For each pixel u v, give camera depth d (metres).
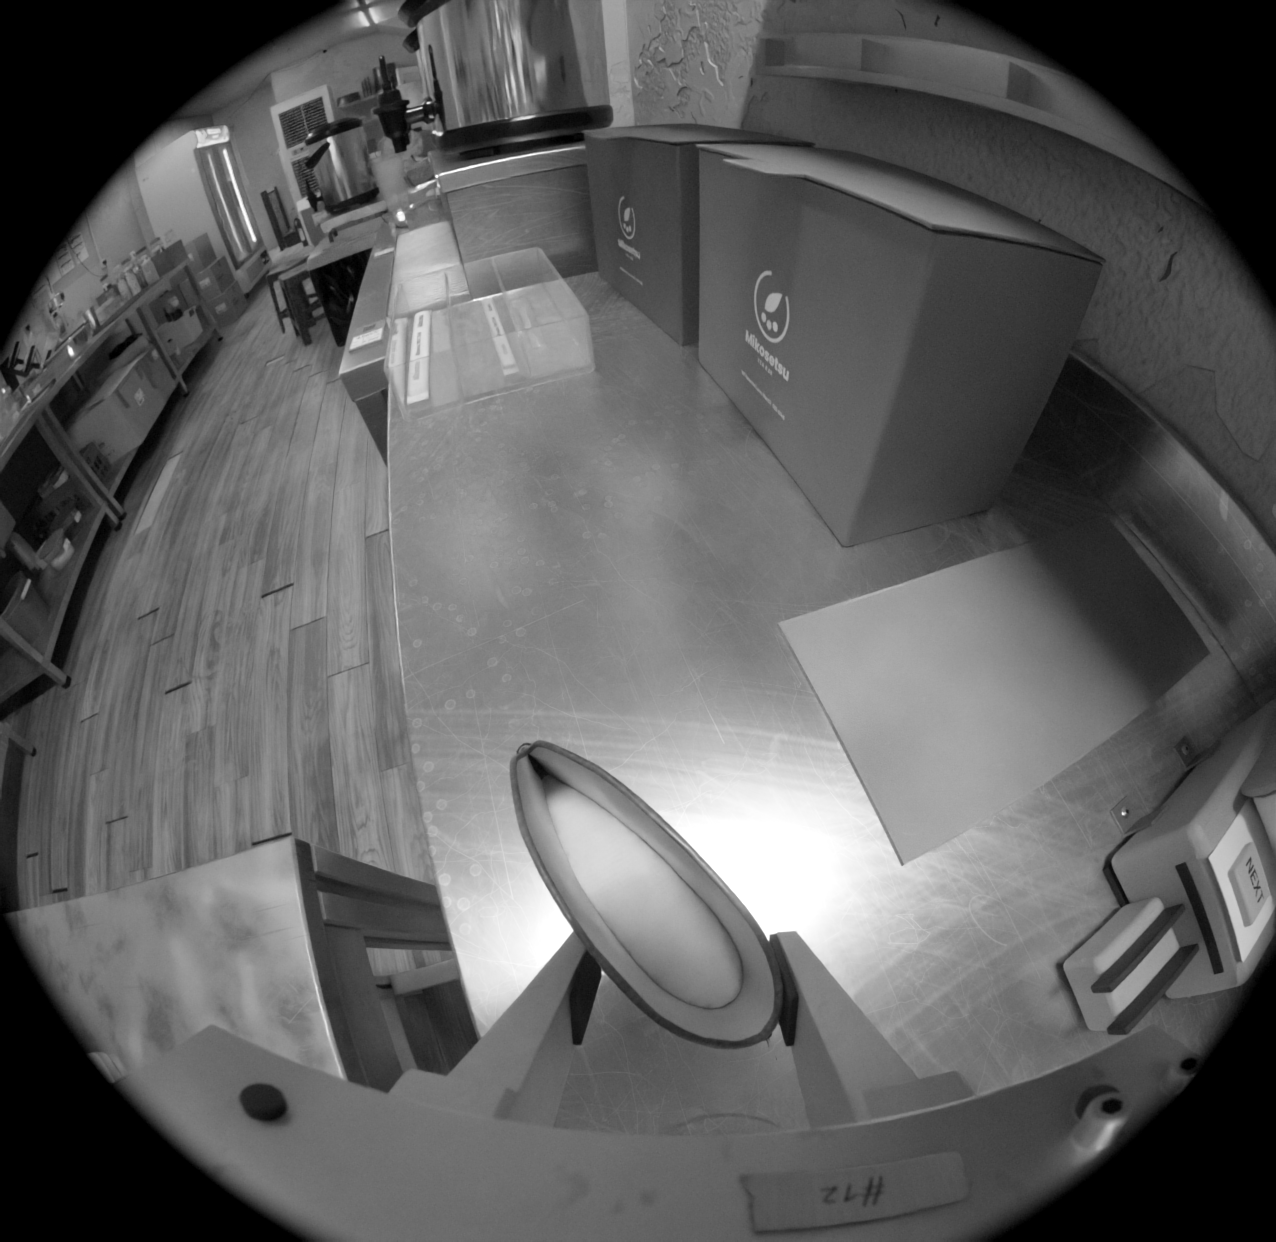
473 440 0.351
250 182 4.364
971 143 0.259
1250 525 0.184
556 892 0.110
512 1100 0.056
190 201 2.527
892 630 0.244
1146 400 0.245
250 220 3.620
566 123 0.458
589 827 0.170
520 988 0.168
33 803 0.978
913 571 0.268
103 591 1.510
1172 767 0.191
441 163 0.519
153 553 1.596
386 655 1.266
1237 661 0.213
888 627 0.245
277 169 4.436
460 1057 0.759
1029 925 0.165
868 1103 0.051
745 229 0.250
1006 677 0.225
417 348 0.417
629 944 0.143
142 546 1.634
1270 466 0.163
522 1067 0.068
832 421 0.247
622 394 0.373
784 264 0.231
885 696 0.225
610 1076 0.149
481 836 0.202
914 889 0.180
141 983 0.147
